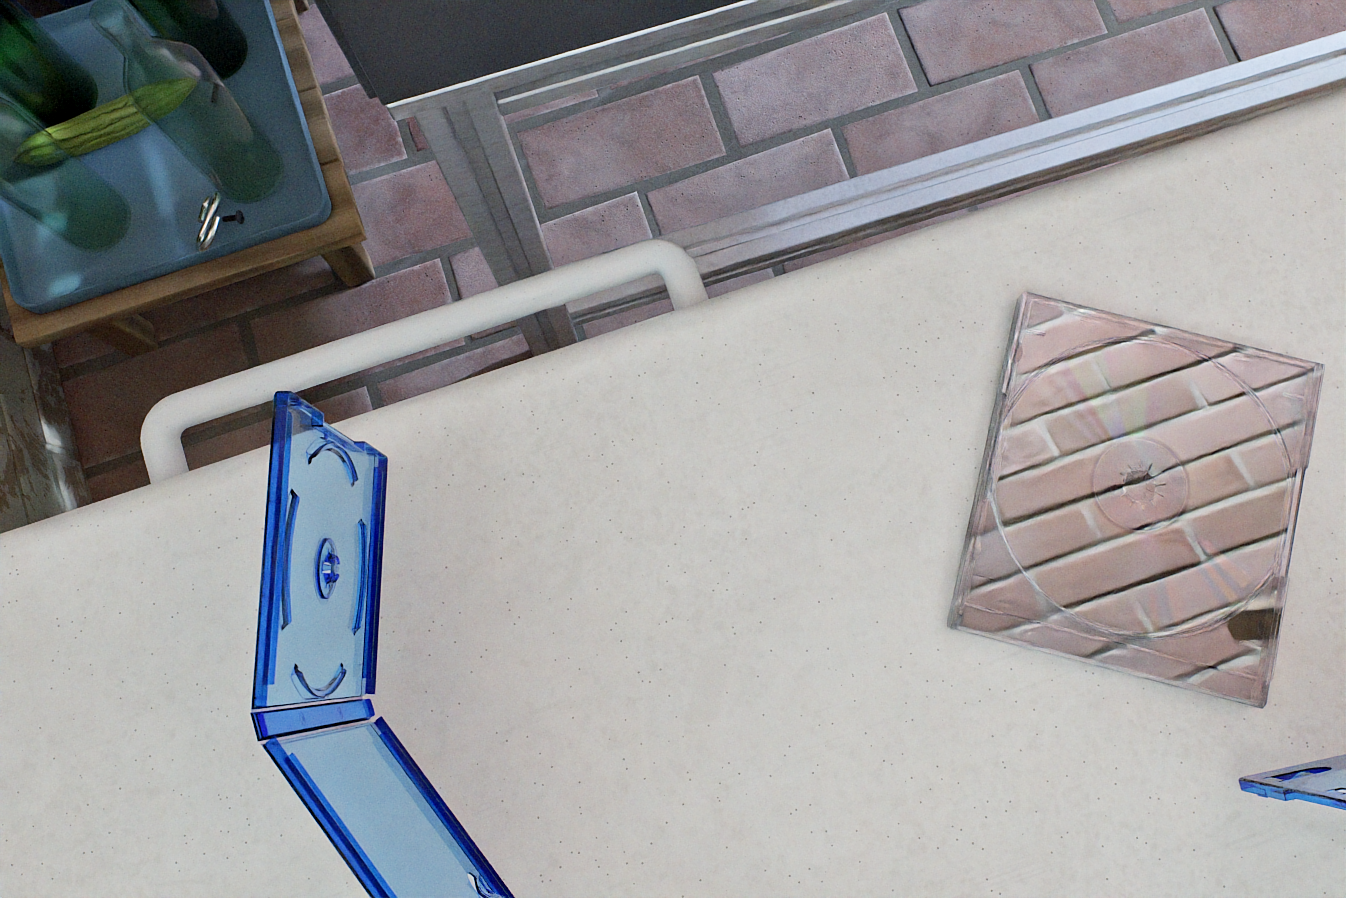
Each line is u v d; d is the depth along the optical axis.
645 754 0.456
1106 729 0.457
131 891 0.448
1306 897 0.446
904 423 0.479
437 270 1.381
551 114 1.418
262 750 0.457
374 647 0.463
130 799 0.454
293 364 0.506
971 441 0.477
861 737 0.457
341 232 1.178
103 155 1.191
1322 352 0.483
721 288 1.376
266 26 1.216
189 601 0.467
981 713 0.458
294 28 1.218
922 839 0.450
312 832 0.451
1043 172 1.169
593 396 0.481
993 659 0.462
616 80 0.724
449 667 0.462
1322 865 0.448
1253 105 1.173
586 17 0.616
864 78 1.423
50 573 0.469
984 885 0.447
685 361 0.484
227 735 0.458
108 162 1.190
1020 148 1.172
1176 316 0.486
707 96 1.421
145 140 1.194
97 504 0.480
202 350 1.364
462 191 0.807
